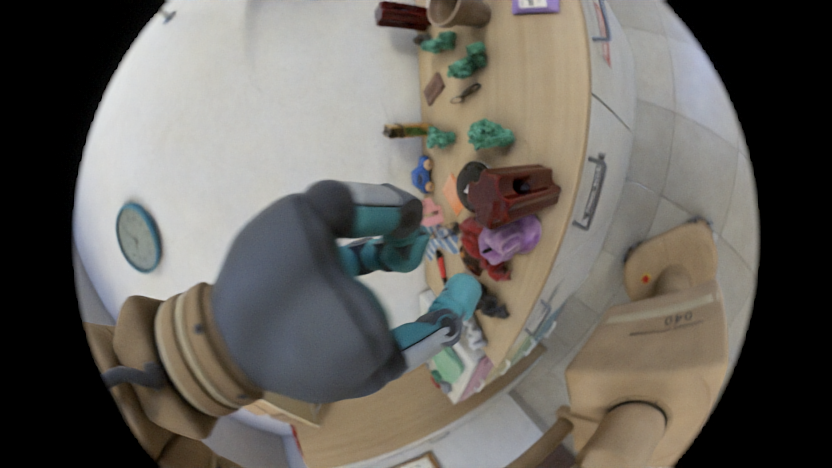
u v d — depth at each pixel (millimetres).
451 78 411
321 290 57
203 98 263
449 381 895
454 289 129
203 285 55
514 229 333
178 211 346
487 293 553
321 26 328
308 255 58
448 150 530
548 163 288
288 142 465
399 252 117
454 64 318
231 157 395
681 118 222
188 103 238
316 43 354
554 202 284
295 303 54
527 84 258
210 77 243
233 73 281
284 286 53
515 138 331
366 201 76
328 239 65
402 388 1204
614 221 732
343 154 559
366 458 755
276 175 490
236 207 461
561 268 457
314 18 302
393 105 551
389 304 956
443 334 105
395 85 520
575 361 291
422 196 761
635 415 102
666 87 220
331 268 64
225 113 328
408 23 367
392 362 86
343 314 53
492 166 409
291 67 362
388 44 439
